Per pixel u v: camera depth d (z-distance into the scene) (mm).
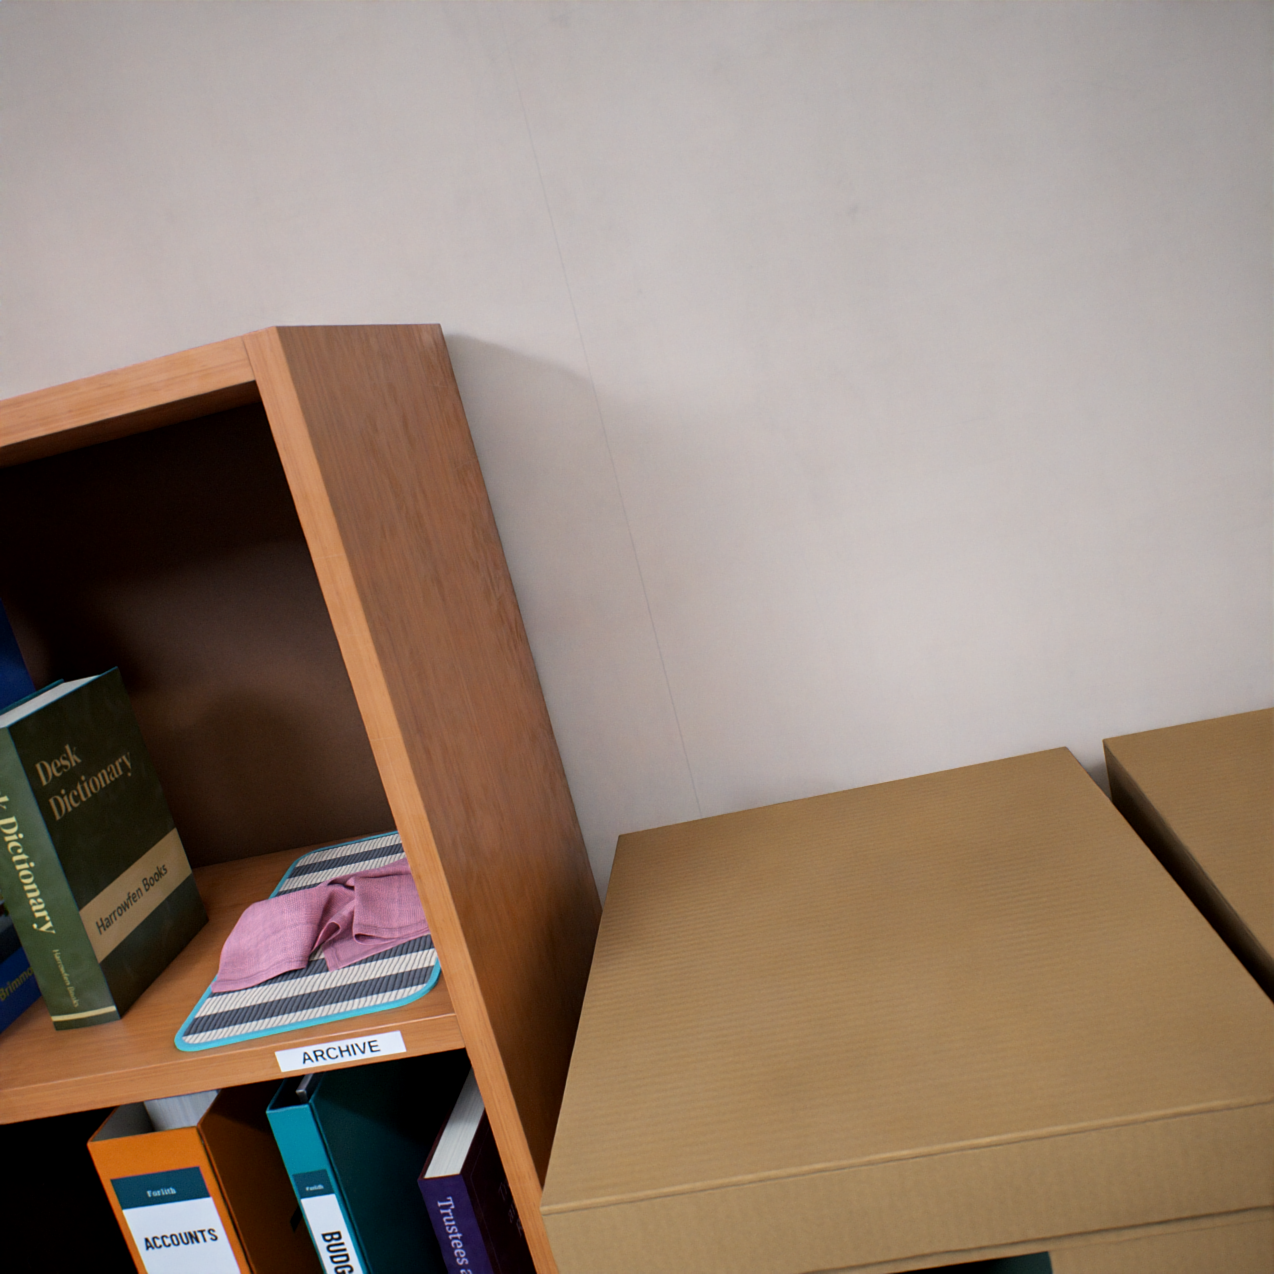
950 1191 521
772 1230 533
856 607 926
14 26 879
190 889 870
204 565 941
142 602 954
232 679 963
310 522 598
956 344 870
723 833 890
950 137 835
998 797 833
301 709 964
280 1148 728
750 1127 559
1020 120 828
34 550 952
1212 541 887
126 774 824
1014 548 902
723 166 855
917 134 837
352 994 711
